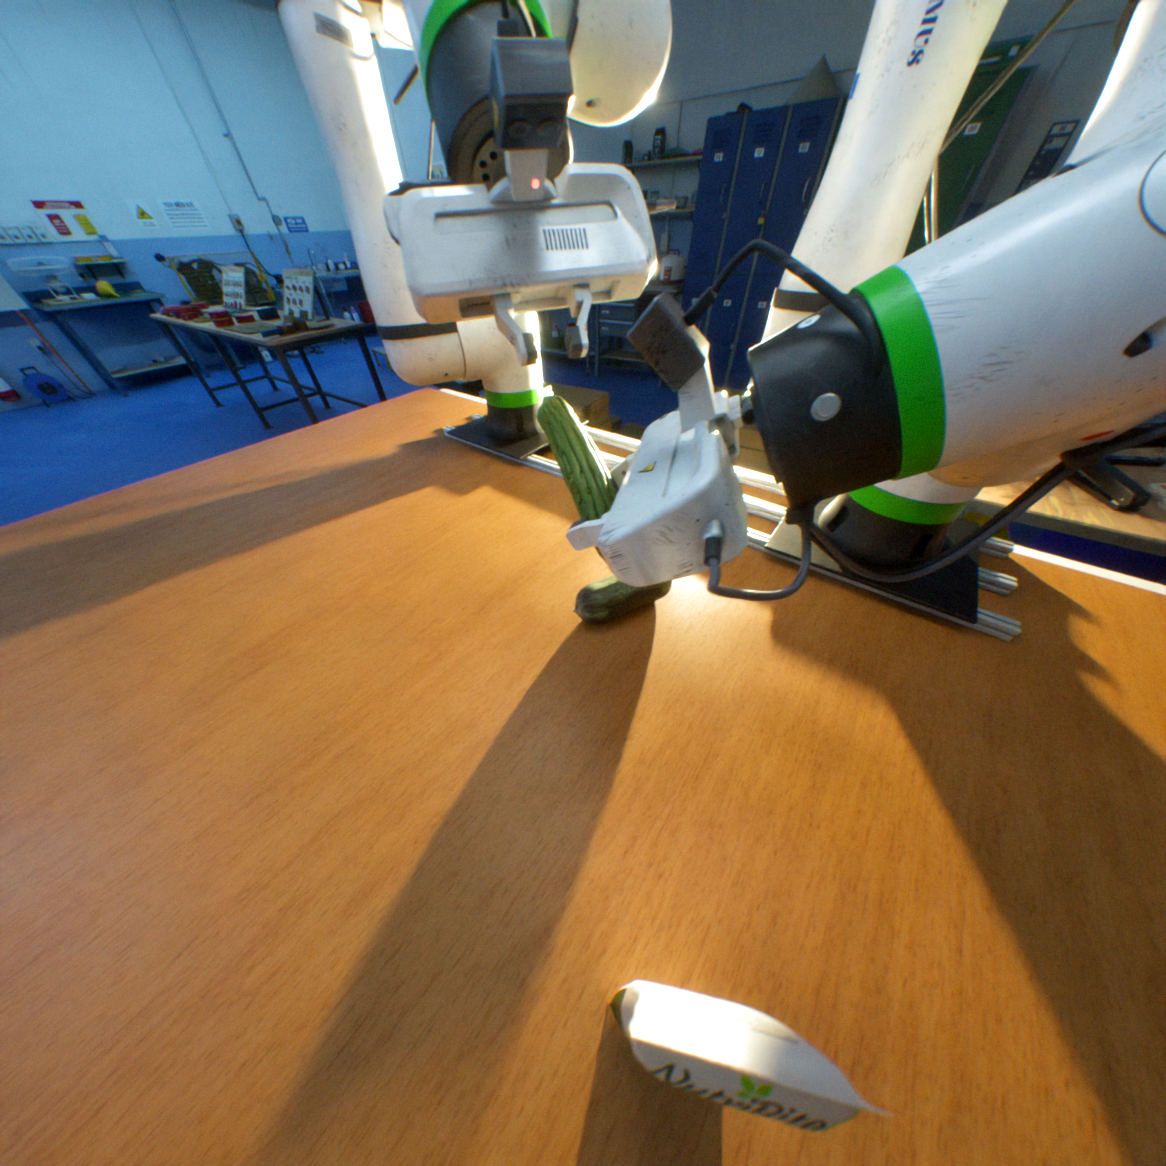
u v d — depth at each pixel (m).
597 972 0.261
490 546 0.611
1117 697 0.393
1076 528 0.882
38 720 0.412
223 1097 0.228
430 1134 0.216
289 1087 0.230
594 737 0.380
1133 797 0.327
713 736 0.377
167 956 0.273
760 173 2.695
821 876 0.295
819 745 0.367
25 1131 0.221
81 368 4.328
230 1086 0.230
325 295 5.488
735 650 0.450
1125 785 0.334
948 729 0.375
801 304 0.427
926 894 0.285
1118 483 0.894
